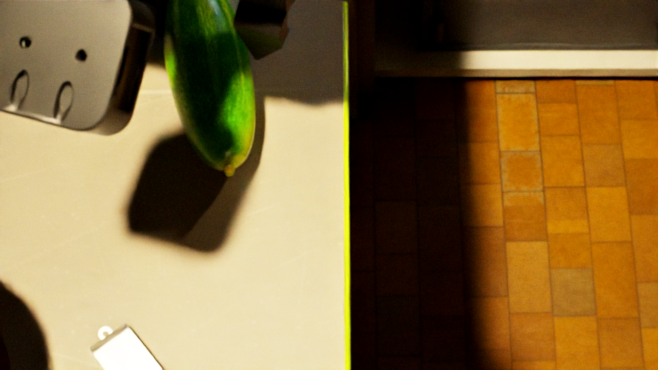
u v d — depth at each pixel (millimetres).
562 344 1480
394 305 1507
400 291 1515
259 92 541
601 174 1573
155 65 549
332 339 493
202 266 508
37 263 510
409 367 1474
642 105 1614
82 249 512
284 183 523
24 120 539
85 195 523
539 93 1625
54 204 522
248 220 516
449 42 1586
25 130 537
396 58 1605
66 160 530
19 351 494
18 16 381
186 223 516
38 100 380
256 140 532
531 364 1470
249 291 503
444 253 1534
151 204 520
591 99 1619
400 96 1629
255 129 534
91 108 377
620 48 1594
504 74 1609
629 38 1572
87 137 535
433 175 1579
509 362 1472
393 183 1576
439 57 1604
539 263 1525
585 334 1484
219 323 497
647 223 1543
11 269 509
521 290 1511
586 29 1553
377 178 1580
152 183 524
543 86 1629
